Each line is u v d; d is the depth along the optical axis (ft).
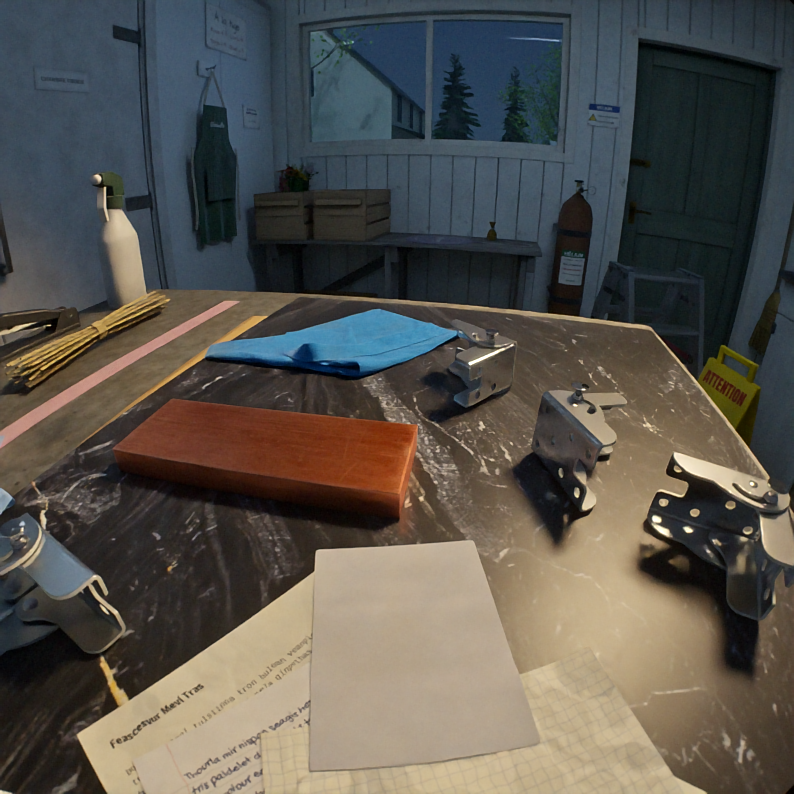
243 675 0.560
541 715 0.503
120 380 1.461
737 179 7.281
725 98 6.648
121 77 4.741
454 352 1.662
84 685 0.507
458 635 0.629
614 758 0.434
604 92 7.071
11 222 3.807
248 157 8.200
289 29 7.805
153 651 0.579
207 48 6.206
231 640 0.611
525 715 0.504
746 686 0.492
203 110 6.287
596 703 0.506
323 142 8.967
